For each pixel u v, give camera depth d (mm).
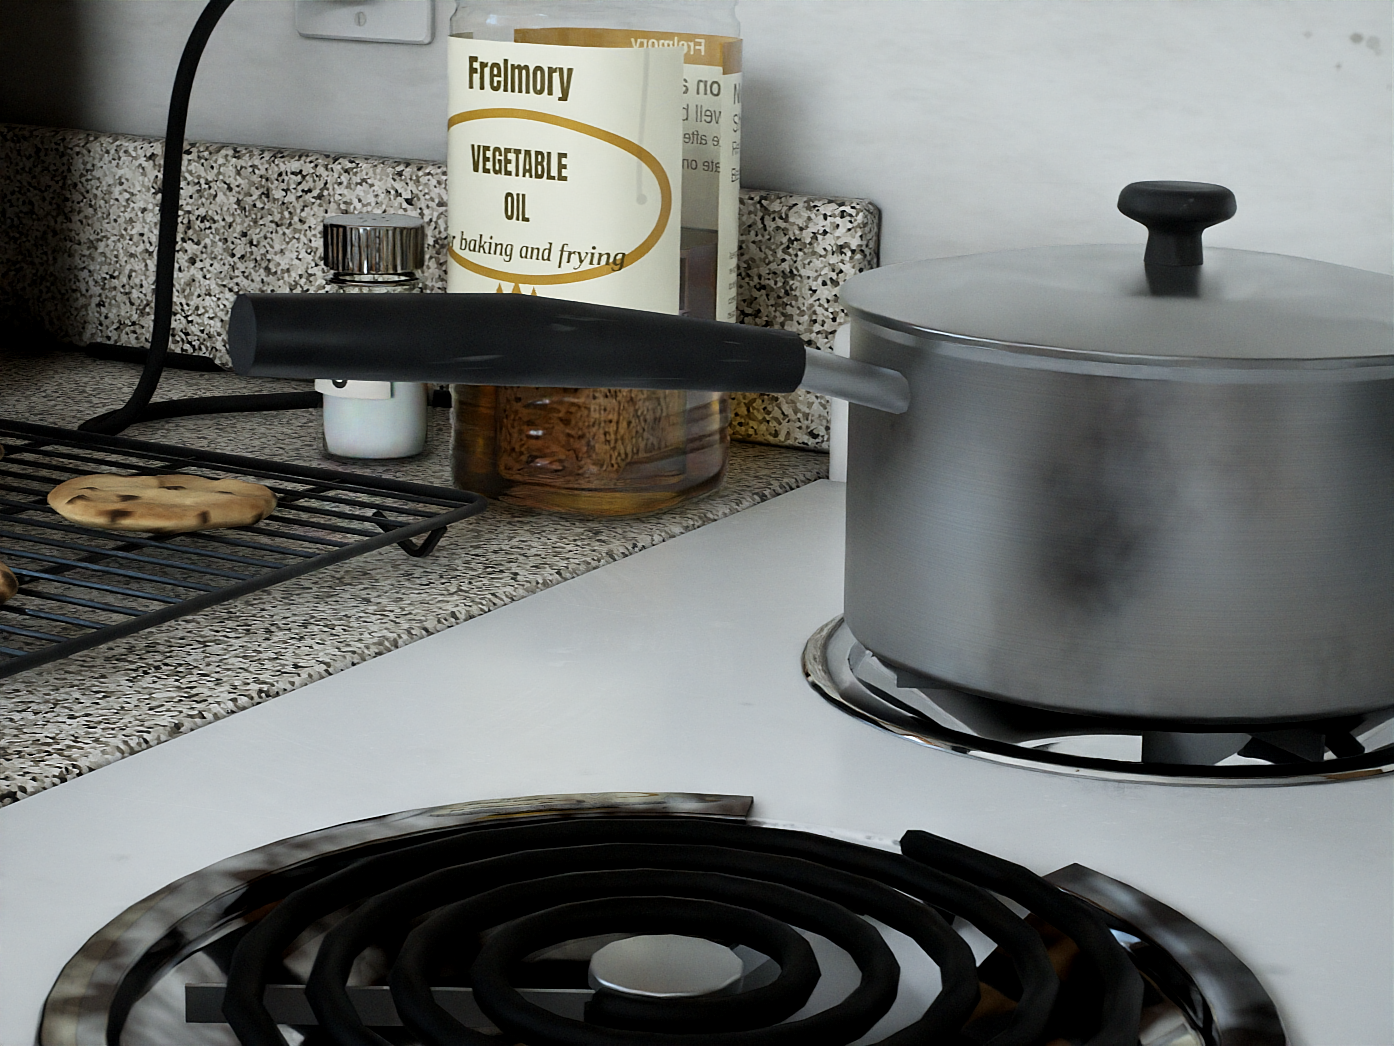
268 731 734
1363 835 675
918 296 753
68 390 1180
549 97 936
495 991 546
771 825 676
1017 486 715
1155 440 699
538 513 981
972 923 599
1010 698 729
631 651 815
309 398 1132
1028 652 723
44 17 1261
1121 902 623
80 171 1243
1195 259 770
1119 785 707
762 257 1081
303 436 1099
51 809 672
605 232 941
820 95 1076
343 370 655
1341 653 719
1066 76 1025
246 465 976
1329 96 978
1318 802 698
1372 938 610
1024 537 717
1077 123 1027
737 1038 526
